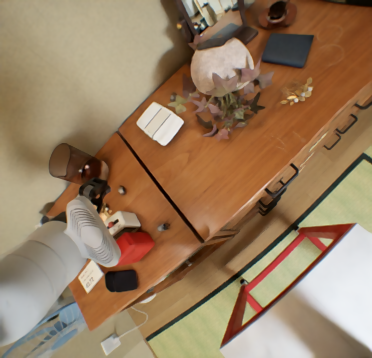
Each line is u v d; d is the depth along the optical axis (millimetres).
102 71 454
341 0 433
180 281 1178
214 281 1108
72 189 627
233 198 435
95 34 381
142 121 542
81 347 847
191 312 1109
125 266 493
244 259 1078
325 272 376
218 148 474
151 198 509
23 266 145
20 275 138
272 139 431
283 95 442
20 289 132
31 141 459
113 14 373
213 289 1098
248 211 663
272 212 1081
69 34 353
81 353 829
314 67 428
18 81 355
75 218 206
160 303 1188
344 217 932
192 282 1151
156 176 518
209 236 436
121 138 597
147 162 537
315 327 359
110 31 395
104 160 599
